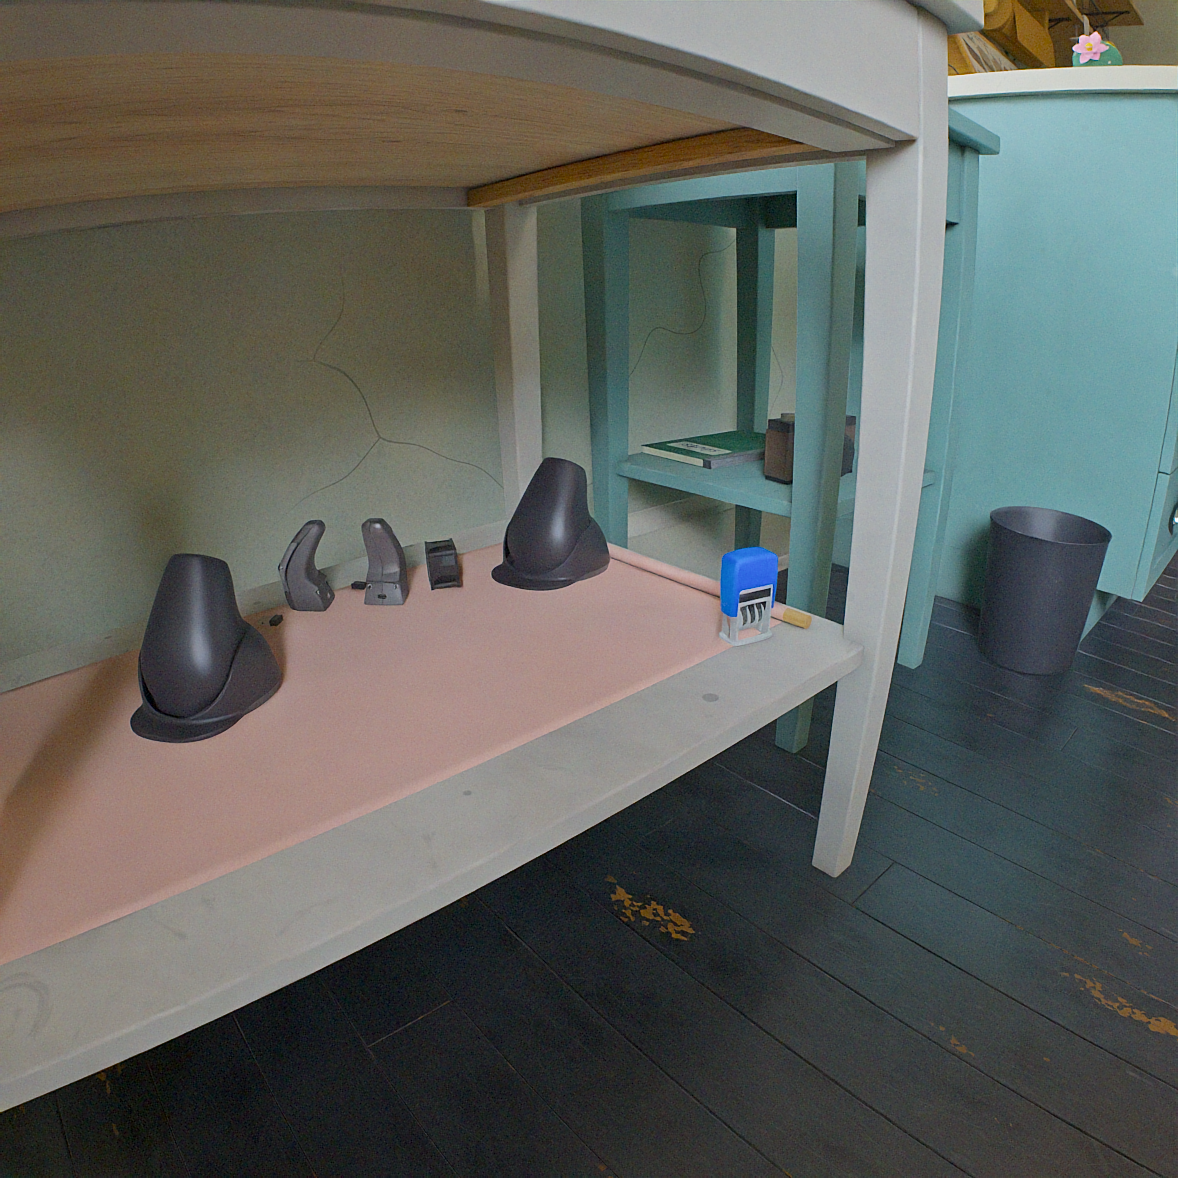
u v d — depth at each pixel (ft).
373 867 1.196
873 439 1.708
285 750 1.520
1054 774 2.613
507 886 2.253
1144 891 1.989
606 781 1.416
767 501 2.668
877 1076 1.561
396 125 1.443
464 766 1.469
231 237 2.204
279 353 2.455
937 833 2.375
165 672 1.568
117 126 1.085
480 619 2.128
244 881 1.151
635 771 1.443
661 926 2.083
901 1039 1.652
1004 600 3.333
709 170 1.871
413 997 1.848
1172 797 2.396
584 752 1.508
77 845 1.203
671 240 3.454
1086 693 3.155
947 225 2.656
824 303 2.180
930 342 1.597
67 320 1.948
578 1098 1.568
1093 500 3.386
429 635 2.037
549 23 0.793
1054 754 2.735
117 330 2.065
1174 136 2.474
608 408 3.121
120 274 2.011
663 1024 1.763
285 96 1.122
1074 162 2.889
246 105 1.134
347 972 1.918
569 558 2.329
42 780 1.384
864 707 1.962
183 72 0.899
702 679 1.774
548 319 3.151
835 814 2.151
